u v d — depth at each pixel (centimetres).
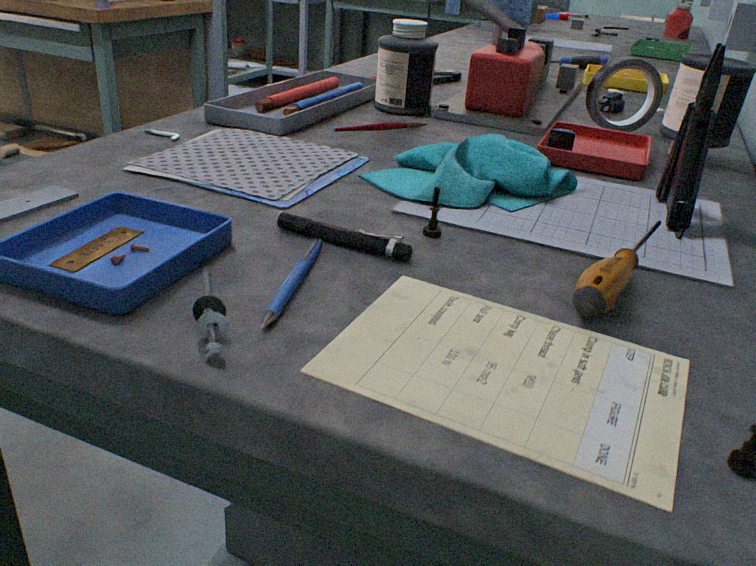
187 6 255.2
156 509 141.2
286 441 35.8
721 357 43.5
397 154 74.5
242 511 105.6
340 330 43.0
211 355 38.3
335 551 99.1
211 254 50.6
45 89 324.7
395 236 52.5
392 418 35.5
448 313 45.9
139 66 296.9
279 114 90.2
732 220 67.2
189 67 286.7
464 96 106.2
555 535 31.1
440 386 38.3
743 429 36.9
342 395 36.9
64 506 140.1
